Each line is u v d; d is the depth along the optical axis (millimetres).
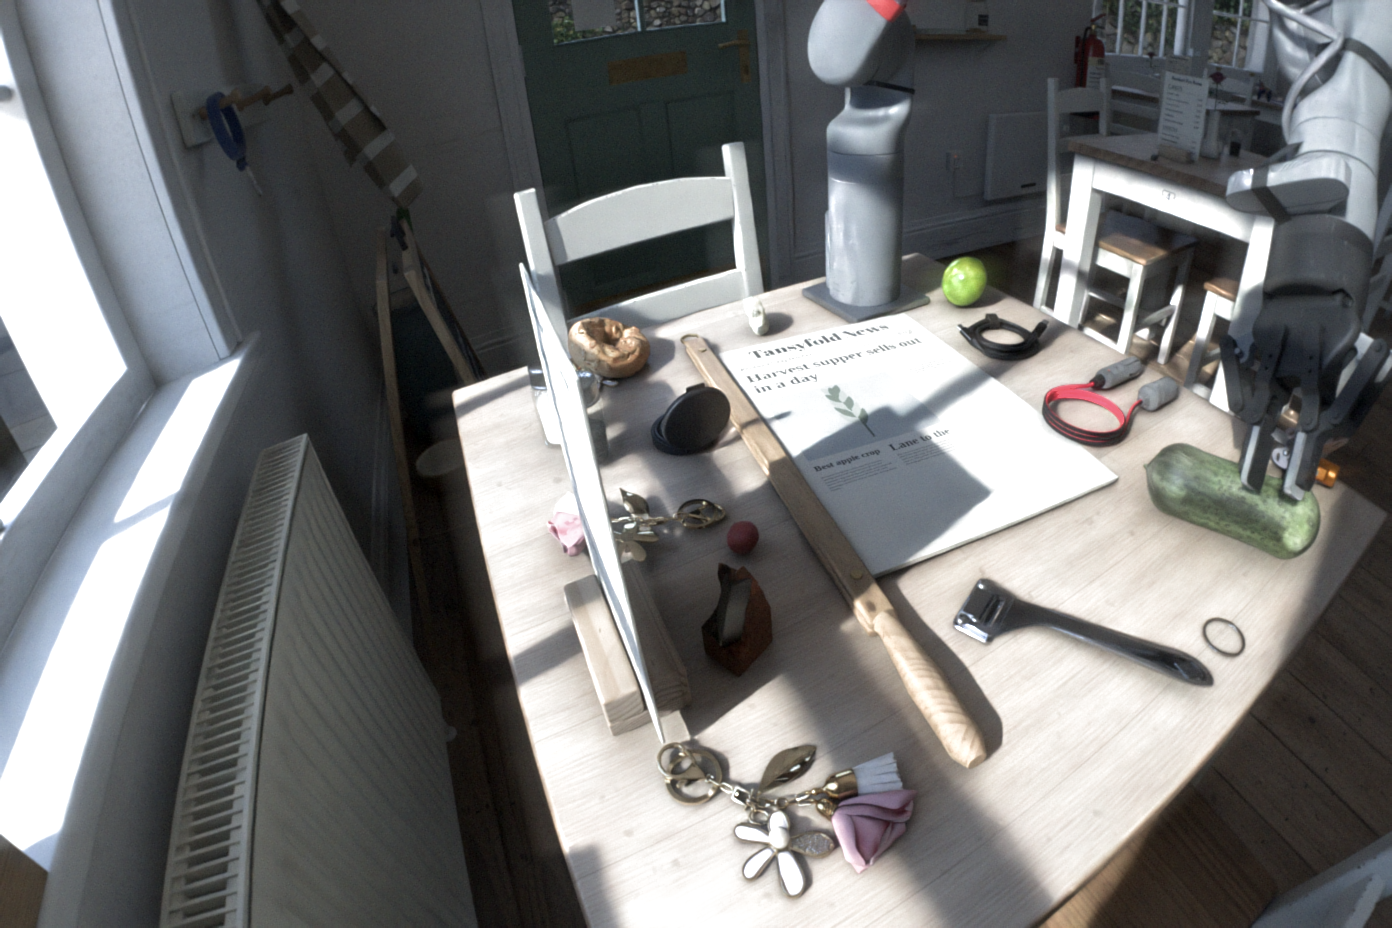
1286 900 411
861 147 662
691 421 533
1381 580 1193
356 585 830
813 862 291
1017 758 319
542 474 570
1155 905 465
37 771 275
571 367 225
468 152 1953
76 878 241
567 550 477
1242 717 314
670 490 535
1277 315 355
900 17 603
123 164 607
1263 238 1235
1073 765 309
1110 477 481
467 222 2062
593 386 532
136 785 376
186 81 781
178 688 484
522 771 1145
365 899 502
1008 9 2516
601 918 276
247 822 362
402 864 620
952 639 388
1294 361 337
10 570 391
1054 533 449
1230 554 406
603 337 709
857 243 725
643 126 2168
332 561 760
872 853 280
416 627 1455
